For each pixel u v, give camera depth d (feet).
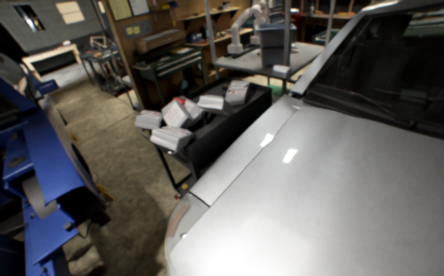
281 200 2.551
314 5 14.497
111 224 5.494
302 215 2.322
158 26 8.178
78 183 2.702
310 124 3.433
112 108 11.592
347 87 6.337
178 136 2.908
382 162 2.459
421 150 2.438
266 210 2.512
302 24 14.075
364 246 1.846
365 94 6.147
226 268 2.163
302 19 13.846
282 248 2.123
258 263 2.099
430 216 1.879
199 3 9.077
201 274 2.215
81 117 11.364
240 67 5.835
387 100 5.578
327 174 2.614
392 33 5.094
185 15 8.854
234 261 2.191
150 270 4.389
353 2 12.622
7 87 4.016
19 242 2.711
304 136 3.256
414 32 6.608
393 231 1.863
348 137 2.970
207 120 3.892
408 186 2.142
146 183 6.631
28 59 19.684
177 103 3.751
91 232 5.323
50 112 4.586
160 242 4.952
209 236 2.525
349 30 4.004
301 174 2.741
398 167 2.344
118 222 5.532
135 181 6.757
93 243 5.044
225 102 3.293
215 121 3.984
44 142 3.252
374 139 2.769
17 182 3.044
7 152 3.393
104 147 8.564
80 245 5.018
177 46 9.223
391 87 5.397
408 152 2.462
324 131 3.202
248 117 4.257
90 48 13.982
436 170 2.202
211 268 2.219
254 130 3.759
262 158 3.209
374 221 1.981
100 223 4.055
